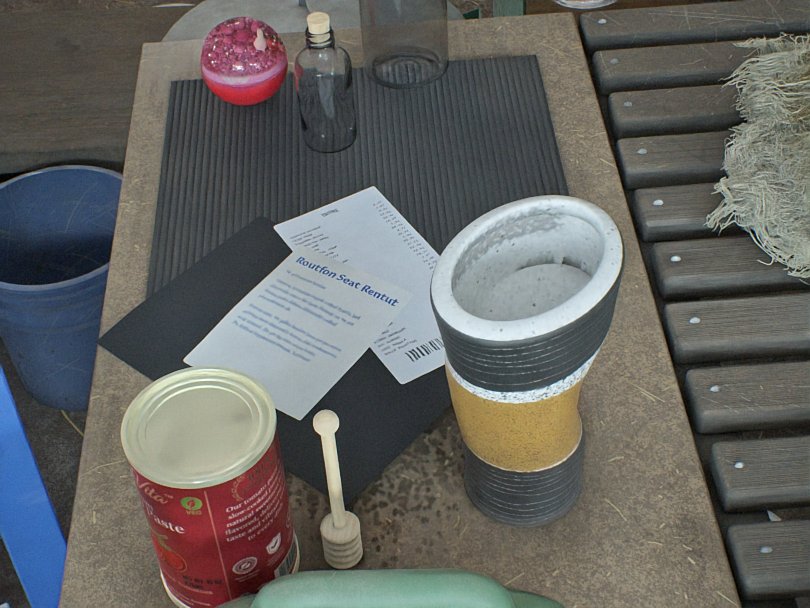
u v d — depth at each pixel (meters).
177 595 0.678
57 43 2.248
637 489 0.726
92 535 0.721
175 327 0.830
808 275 0.840
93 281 1.728
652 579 0.684
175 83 1.023
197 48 1.064
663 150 0.940
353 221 0.894
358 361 0.804
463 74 1.013
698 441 0.775
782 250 0.846
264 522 0.642
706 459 0.765
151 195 0.931
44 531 0.906
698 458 0.741
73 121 1.984
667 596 0.677
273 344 0.816
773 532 0.702
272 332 0.823
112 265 0.880
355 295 0.840
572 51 1.036
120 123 1.971
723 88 0.991
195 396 0.642
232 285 0.854
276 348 0.814
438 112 0.980
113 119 1.984
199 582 0.656
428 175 0.927
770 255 0.849
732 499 0.725
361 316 0.828
